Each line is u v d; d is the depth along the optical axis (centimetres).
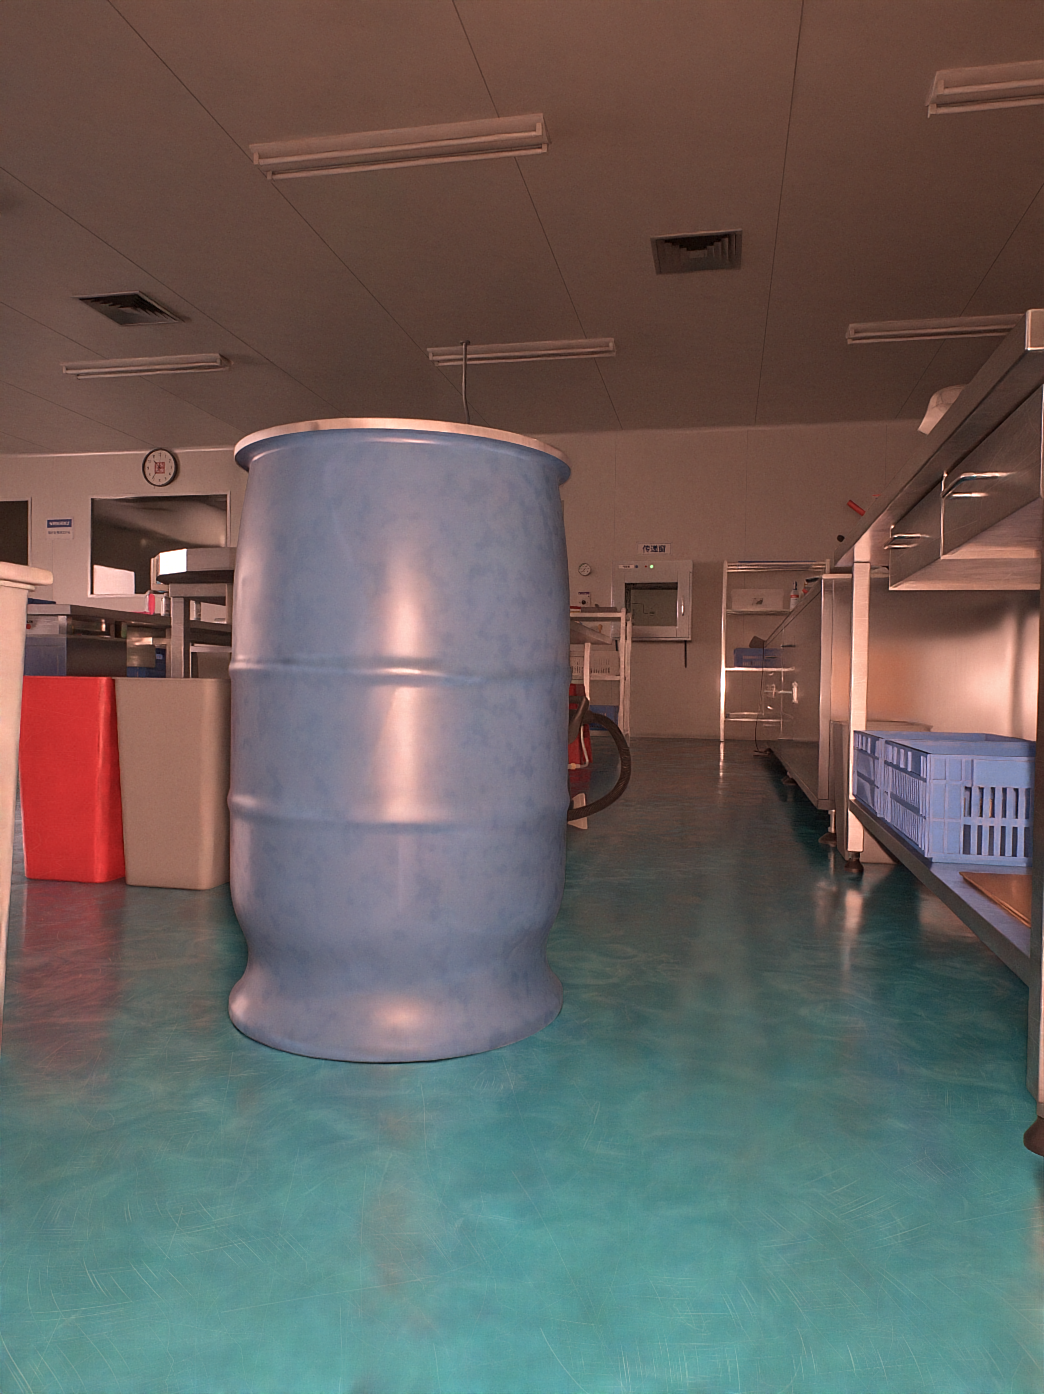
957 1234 78.7
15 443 938.9
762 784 446.7
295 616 113.0
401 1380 61.2
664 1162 89.9
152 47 346.9
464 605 112.7
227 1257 74.0
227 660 938.2
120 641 462.7
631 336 625.4
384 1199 82.7
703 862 244.7
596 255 508.6
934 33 332.8
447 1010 115.5
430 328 617.0
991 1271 73.8
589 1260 74.4
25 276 547.0
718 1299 69.9
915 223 468.2
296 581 113.0
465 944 115.0
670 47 342.3
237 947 159.9
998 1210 82.5
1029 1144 93.4
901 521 171.2
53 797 208.4
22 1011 127.7
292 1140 93.0
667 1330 66.4
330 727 111.6
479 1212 80.9
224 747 205.6
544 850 122.6
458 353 653.6
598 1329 66.4
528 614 118.4
